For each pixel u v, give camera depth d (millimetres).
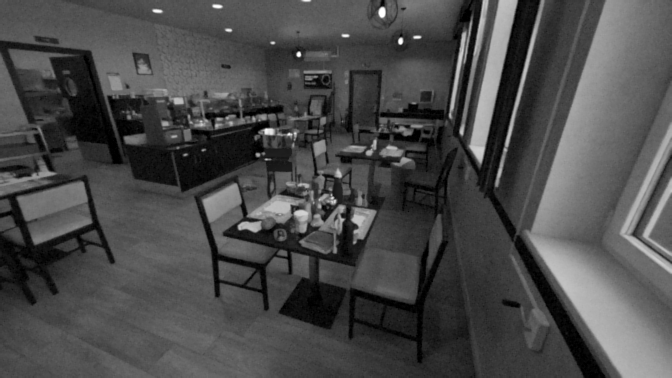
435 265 1299
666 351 592
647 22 774
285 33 6699
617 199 940
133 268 2325
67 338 1676
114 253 2530
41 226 2100
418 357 1533
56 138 6188
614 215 916
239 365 1524
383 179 4669
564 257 921
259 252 1798
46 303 1943
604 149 905
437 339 1695
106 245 2323
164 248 2616
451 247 2682
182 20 5489
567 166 958
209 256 2500
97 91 4924
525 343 991
